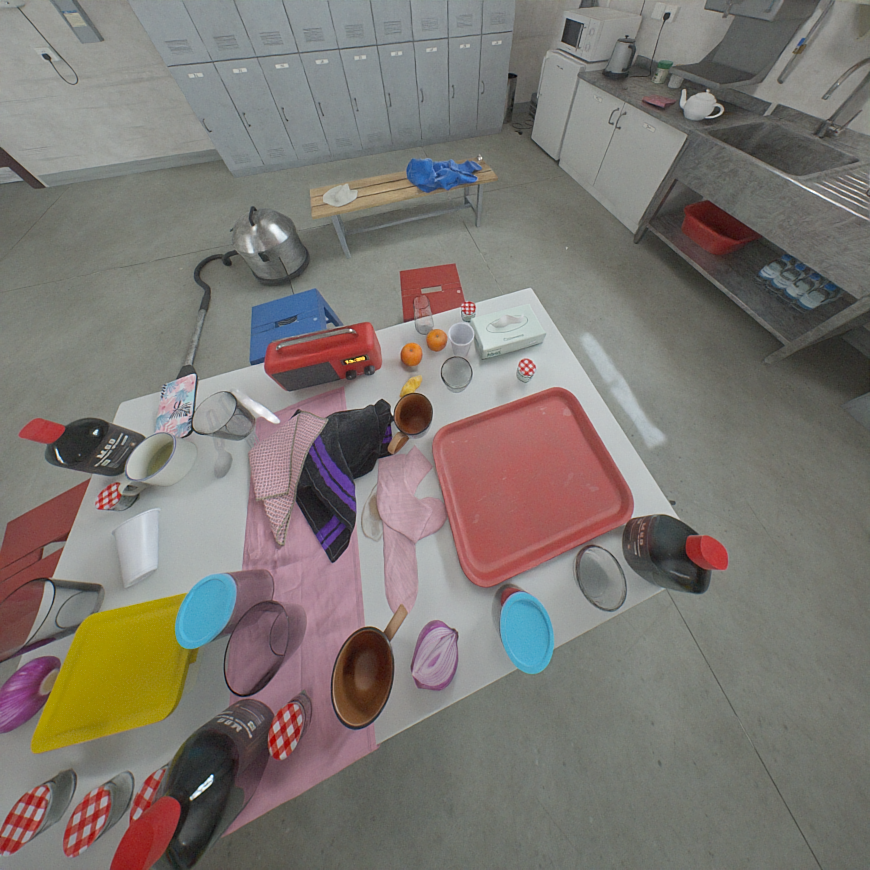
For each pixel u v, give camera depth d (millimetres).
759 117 1714
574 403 780
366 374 803
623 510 638
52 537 840
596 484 676
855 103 1445
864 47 1383
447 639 511
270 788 444
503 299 1021
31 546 828
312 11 2245
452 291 1381
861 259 1164
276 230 1781
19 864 412
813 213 1261
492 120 3268
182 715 488
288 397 820
